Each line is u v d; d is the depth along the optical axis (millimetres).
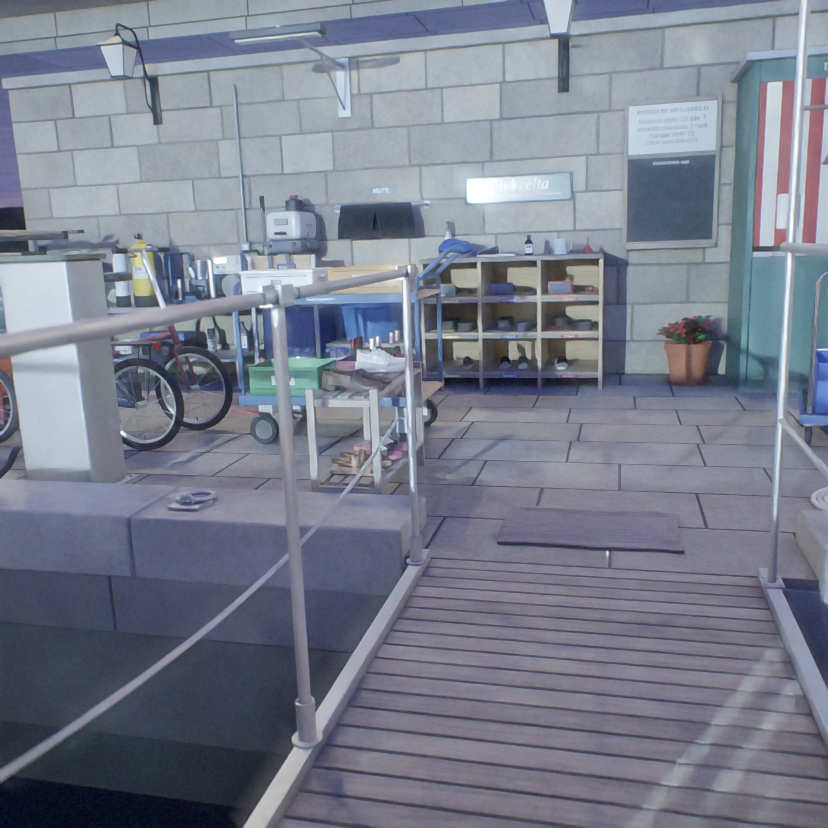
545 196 6054
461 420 4845
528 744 1723
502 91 5994
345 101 6267
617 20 5687
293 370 4330
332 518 2878
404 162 6278
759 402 5032
